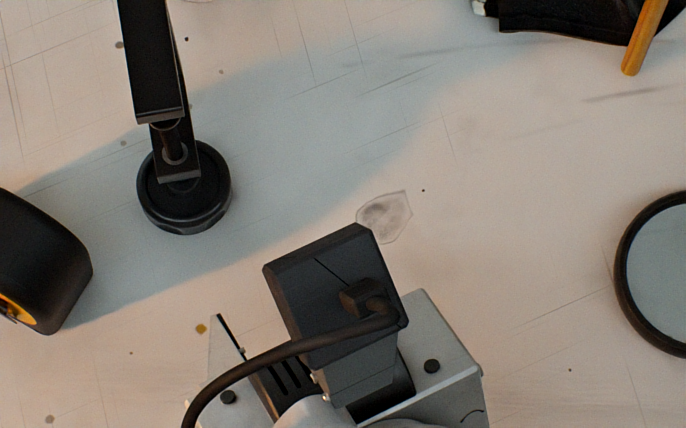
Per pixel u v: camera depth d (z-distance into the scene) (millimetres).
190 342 819
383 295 527
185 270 830
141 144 852
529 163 847
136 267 831
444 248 833
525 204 840
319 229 837
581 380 811
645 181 843
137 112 697
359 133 852
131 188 844
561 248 832
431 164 847
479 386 651
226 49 868
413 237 835
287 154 849
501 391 810
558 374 812
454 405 651
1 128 855
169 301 825
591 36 865
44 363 816
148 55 706
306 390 627
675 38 868
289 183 844
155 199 823
